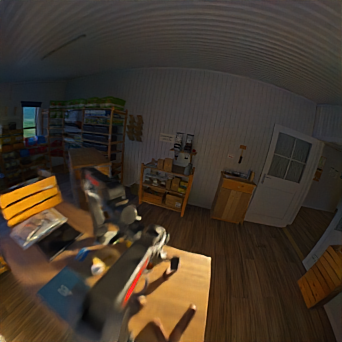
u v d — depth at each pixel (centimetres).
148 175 231.7
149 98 241.1
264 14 38.2
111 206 40.8
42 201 70.2
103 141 235.1
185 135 245.1
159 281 49.7
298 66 80.9
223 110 214.9
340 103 95.7
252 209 231.6
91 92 267.0
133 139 269.1
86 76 256.7
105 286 14.1
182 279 52.3
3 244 31.5
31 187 58.8
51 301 21.2
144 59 174.3
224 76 196.1
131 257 23.3
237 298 96.0
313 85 101.4
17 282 50.1
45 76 179.1
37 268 33.7
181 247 166.1
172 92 227.2
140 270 21.4
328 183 285.5
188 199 278.9
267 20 42.9
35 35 44.6
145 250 27.2
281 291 93.7
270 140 194.9
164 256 41.7
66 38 71.2
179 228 203.6
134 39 103.7
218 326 68.6
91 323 9.6
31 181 75.2
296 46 53.8
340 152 246.4
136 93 243.4
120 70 234.5
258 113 199.5
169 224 209.4
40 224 54.8
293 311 64.4
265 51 83.6
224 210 224.4
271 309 75.5
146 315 33.3
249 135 214.8
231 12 47.6
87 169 51.2
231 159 235.0
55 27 47.7
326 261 73.3
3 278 42.0
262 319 67.5
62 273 33.1
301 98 165.2
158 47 126.0
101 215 60.0
